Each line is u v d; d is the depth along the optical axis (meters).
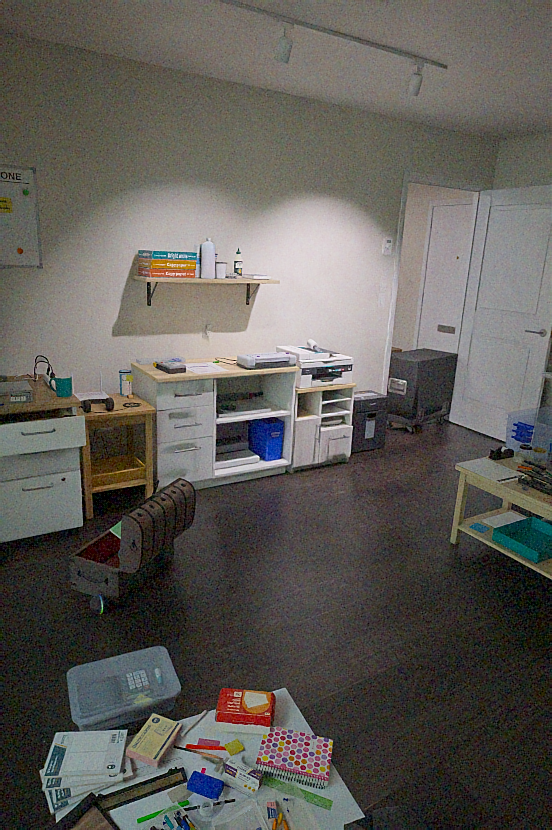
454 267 6.053
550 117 3.835
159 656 2.058
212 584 2.517
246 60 2.978
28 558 2.656
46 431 2.433
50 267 3.109
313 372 3.703
